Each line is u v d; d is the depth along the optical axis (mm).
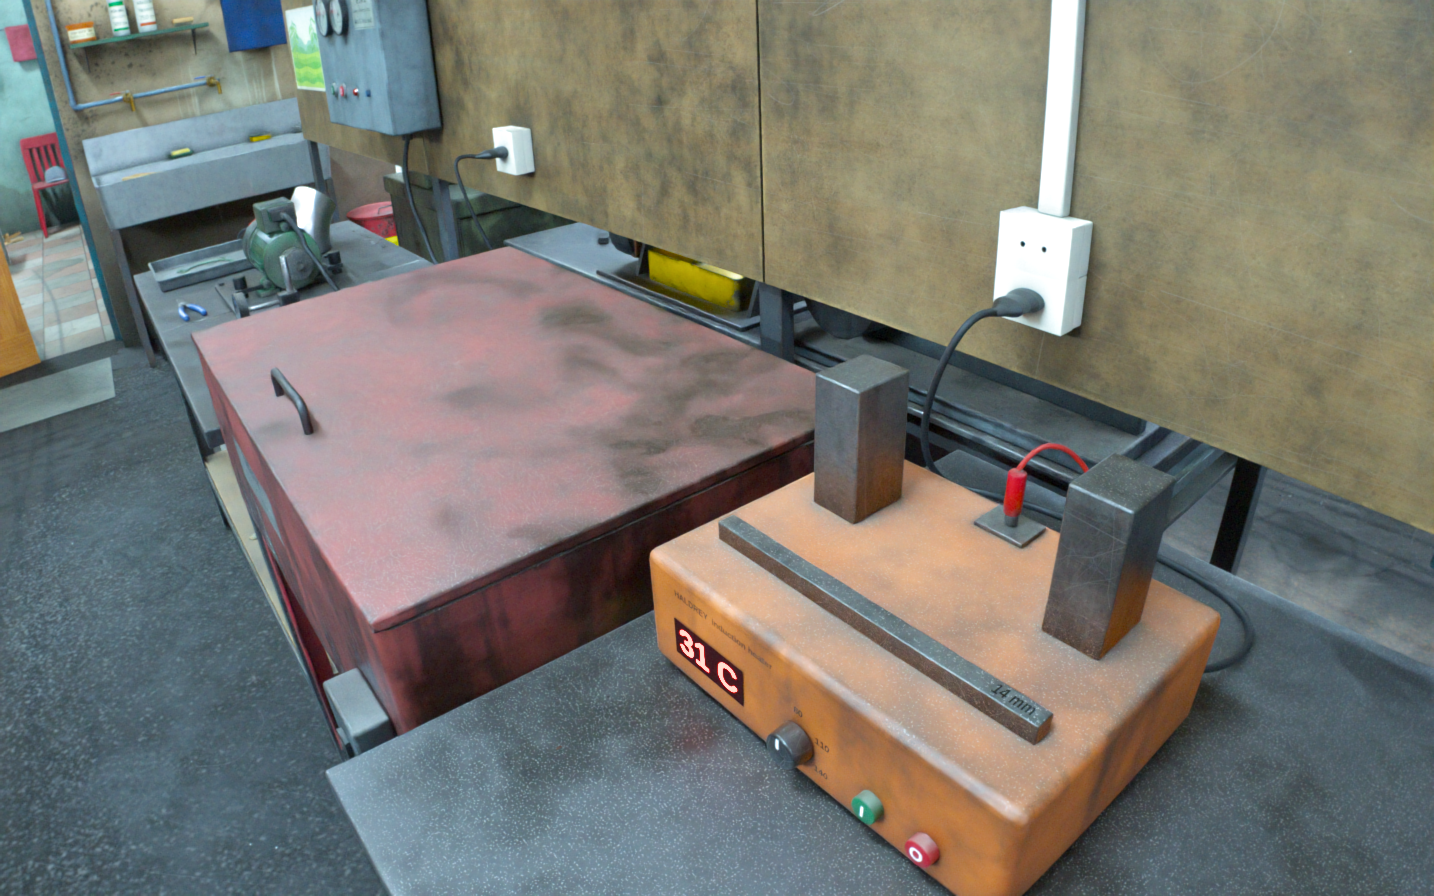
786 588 543
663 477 738
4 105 5992
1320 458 598
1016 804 387
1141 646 475
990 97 731
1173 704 488
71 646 1897
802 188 953
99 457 2774
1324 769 493
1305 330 580
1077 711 436
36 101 6133
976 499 621
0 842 1389
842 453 585
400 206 2366
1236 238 602
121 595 2081
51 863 1357
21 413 3134
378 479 752
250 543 1904
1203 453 1167
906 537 585
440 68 1591
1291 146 547
